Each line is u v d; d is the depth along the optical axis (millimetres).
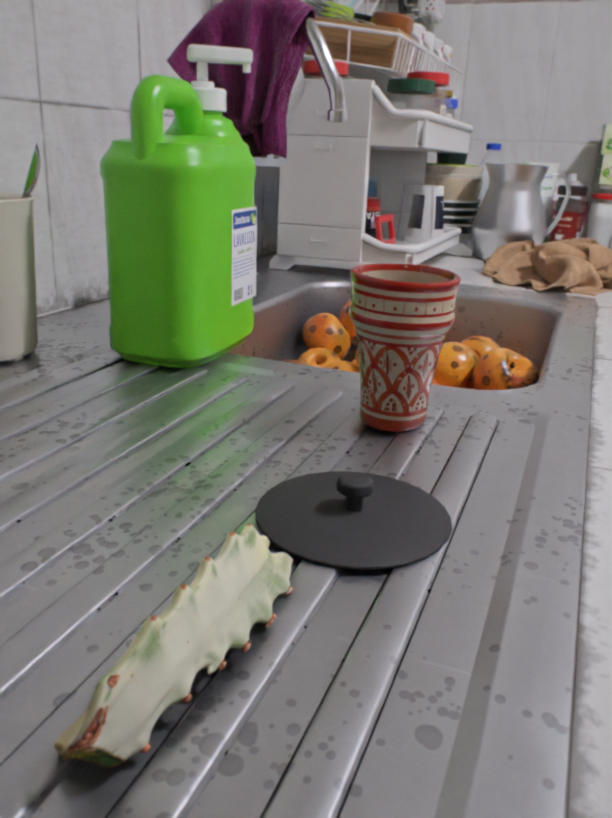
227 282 687
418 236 1429
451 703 278
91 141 890
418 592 342
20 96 772
